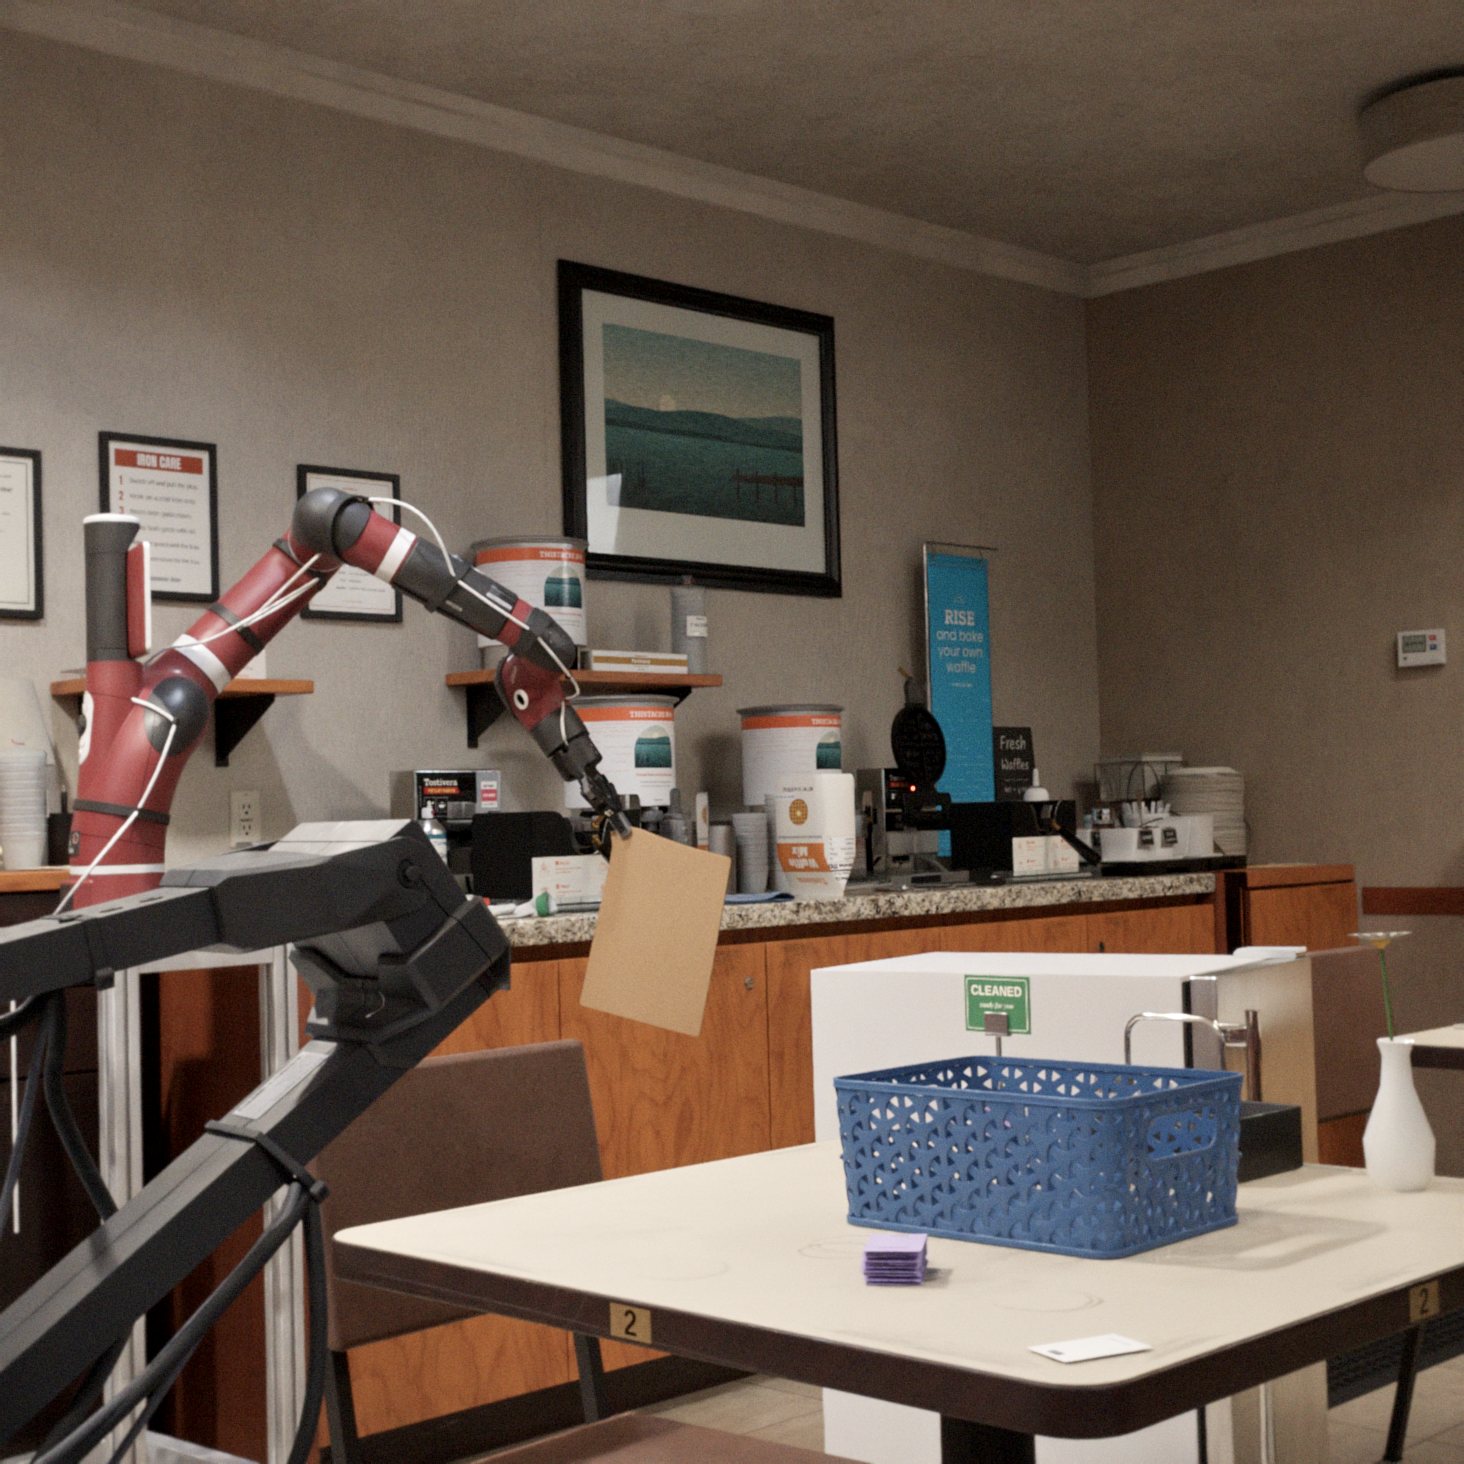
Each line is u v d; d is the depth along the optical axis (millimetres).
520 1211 1824
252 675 4172
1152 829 5385
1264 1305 1407
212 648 3444
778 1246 1645
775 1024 4192
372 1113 2111
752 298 5382
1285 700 5902
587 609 4950
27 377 4006
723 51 4478
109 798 3163
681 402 5175
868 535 5649
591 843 4081
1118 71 4666
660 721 4448
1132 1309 1406
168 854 4166
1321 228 5815
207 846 4227
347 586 4476
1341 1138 5626
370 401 4550
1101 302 6338
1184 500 6133
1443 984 5574
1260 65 4653
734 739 5265
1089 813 6277
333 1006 849
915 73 4643
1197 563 6101
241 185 4351
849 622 5581
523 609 3457
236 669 3479
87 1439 709
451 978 805
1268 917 5419
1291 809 5887
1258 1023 2708
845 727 5551
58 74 4078
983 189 5521
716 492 5245
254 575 3514
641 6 4219
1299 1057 2990
